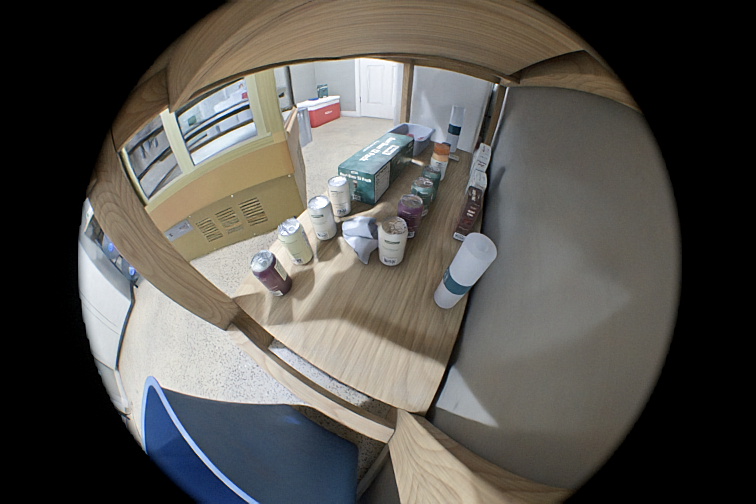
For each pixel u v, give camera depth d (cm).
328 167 130.3
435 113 96.8
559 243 16.3
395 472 14.5
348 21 7.1
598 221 9.2
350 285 45.9
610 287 6.6
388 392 32.4
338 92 199.5
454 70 60.0
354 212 60.3
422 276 47.6
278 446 20.7
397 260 46.5
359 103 205.6
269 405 38.1
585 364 6.6
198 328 59.4
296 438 28.3
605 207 8.0
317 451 26.9
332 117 211.2
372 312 42.2
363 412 34.6
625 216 5.1
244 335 38.5
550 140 19.9
